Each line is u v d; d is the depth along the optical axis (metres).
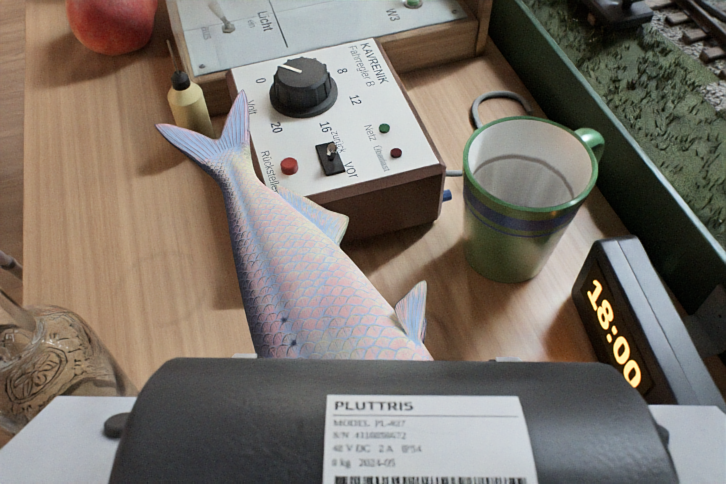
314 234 0.210
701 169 0.445
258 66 0.507
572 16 0.554
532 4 0.567
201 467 0.068
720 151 0.454
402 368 0.082
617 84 0.501
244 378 0.079
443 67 0.599
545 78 0.550
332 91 0.478
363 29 0.569
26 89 0.606
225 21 0.569
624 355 0.377
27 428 0.106
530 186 0.456
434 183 0.445
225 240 0.489
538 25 0.543
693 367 0.341
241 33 0.573
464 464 0.068
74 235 0.498
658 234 0.453
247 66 0.508
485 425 0.071
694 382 0.336
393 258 0.473
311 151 0.449
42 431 0.105
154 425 0.072
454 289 0.455
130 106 0.585
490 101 0.569
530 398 0.075
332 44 0.559
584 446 0.069
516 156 0.441
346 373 0.080
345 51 0.514
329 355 0.179
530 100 0.567
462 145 0.538
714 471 0.093
